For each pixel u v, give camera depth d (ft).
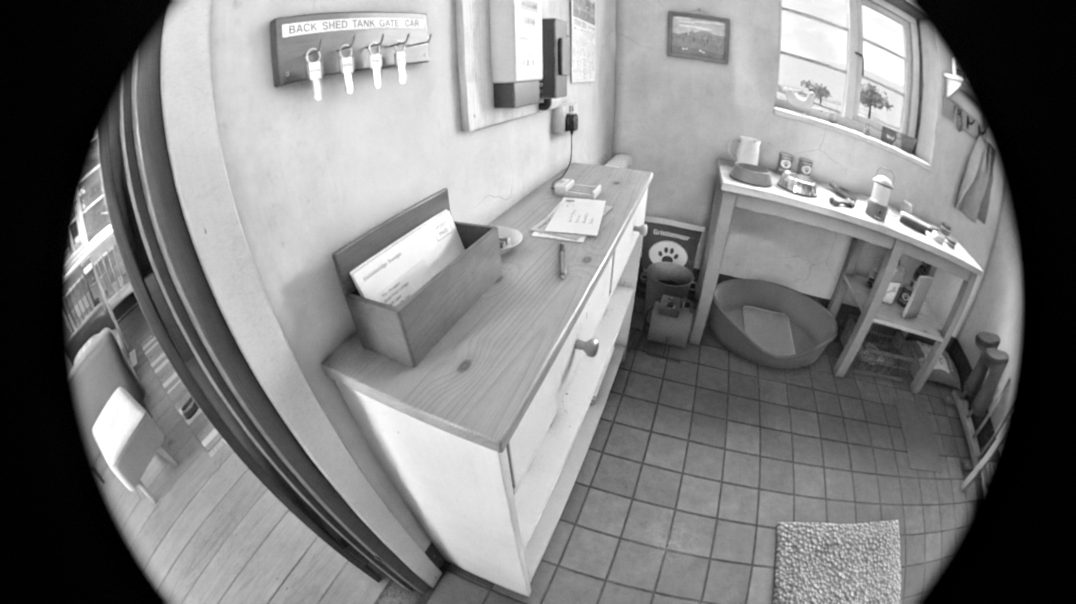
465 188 2.410
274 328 1.232
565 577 3.069
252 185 1.046
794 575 2.653
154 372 4.927
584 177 3.764
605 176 3.805
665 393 5.043
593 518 3.605
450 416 1.328
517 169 3.020
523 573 2.366
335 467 1.649
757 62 4.400
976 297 3.955
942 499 2.613
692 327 5.756
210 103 0.739
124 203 0.870
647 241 6.414
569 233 2.548
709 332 6.104
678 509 3.616
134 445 2.554
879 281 4.019
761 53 4.290
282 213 1.209
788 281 6.106
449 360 1.575
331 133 1.332
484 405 1.374
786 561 2.816
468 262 1.769
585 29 3.656
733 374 5.271
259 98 0.949
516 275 2.142
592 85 4.439
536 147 3.254
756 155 4.795
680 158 5.797
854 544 2.707
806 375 5.124
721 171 4.758
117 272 6.113
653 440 4.411
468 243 2.087
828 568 2.601
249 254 1.068
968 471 2.664
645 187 3.557
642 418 4.707
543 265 2.233
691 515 3.535
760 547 3.075
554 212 2.884
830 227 4.038
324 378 1.589
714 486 3.799
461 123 2.160
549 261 2.273
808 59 4.527
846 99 4.509
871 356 4.770
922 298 3.998
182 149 0.702
